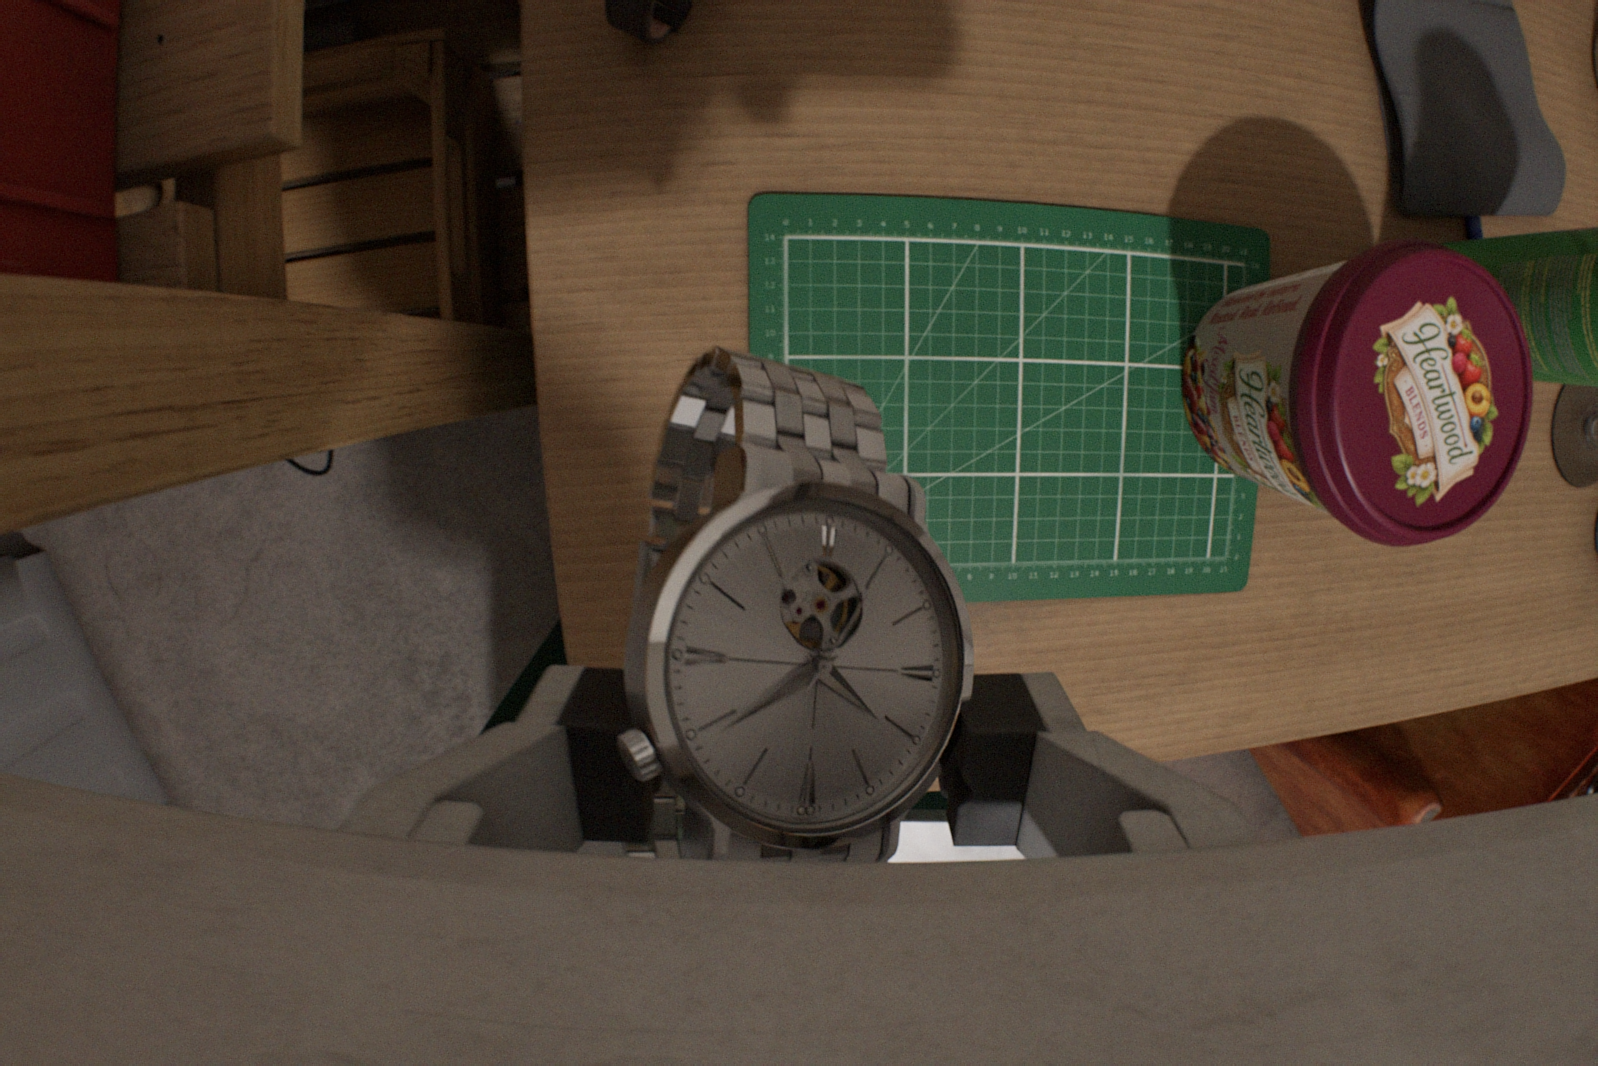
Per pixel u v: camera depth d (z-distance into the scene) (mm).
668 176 312
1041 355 339
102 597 1137
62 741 1029
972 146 319
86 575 1126
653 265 320
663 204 315
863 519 93
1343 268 240
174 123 175
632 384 331
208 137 178
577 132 304
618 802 95
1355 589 384
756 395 96
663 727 79
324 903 50
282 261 237
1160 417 350
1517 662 409
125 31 166
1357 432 242
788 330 328
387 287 563
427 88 459
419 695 1228
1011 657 374
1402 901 51
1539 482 382
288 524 1145
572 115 302
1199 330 336
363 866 55
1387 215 339
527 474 1165
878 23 304
